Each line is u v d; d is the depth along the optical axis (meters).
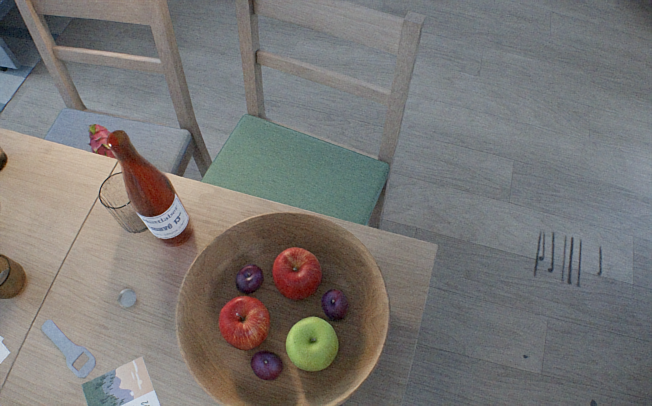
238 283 0.709
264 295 0.736
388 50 0.971
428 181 1.719
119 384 0.676
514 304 1.504
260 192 1.157
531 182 1.721
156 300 0.740
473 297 1.516
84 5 1.008
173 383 0.680
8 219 0.805
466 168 1.747
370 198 1.151
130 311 0.731
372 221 1.525
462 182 1.718
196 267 0.702
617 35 2.122
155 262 0.770
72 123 1.260
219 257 0.735
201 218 0.809
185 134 1.241
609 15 2.192
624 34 2.129
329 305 0.691
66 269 0.762
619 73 2.000
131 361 0.693
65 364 0.687
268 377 0.649
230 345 0.699
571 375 1.392
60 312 0.726
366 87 1.069
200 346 0.677
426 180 1.721
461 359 1.423
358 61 1.995
